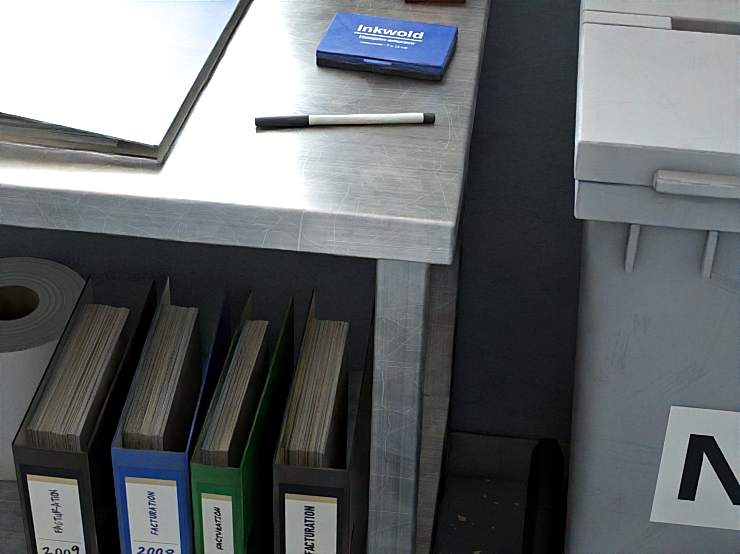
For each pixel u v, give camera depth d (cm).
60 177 121.6
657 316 136.1
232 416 159.2
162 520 158.3
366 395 168.8
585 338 140.7
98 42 133.8
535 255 204.7
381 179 122.4
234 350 168.0
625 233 131.2
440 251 119.3
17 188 120.8
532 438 222.2
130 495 156.7
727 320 135.4
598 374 141.3
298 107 131.1
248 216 119.6
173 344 168.4
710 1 144.8
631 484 148.9
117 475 155.4
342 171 123.2
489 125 194.5
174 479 154.9
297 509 155.0
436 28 139.6
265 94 132.7
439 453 201.4
